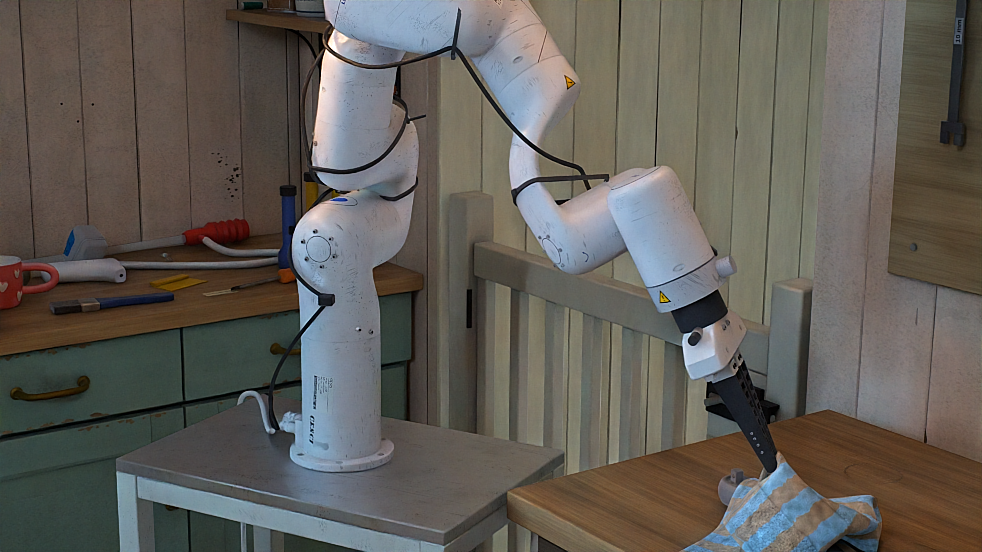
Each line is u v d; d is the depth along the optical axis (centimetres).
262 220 318.6
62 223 294.0
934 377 192.8
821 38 328.4
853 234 200.7
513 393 272.4
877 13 192.9
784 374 214.8
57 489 254.9
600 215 156.8
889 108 193.2
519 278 265.2
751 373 221.6
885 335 198.4
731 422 226.3
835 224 203.0
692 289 151.3
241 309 265.9
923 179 188.0
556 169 294.0
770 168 327.5
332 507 172.7
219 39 305.2
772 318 215.3
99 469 258.8
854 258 201.0
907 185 190.1
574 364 306.1
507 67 161.2
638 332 244.0
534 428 303.4
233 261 288.8
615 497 173.8
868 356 201.2
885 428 200.4
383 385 288.0
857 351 202.7
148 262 287.7
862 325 201.6
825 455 187.8
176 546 269.4
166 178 304.5
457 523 168.6
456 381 283.9
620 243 158.0
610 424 314.9
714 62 312.0
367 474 182.6
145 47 296.8
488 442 193.9
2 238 287.9
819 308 207.2
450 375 285.3
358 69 173.2
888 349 198.3
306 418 185.4
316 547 286.7
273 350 272.5
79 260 278.1
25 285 275.2
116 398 257.4
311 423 184.6
